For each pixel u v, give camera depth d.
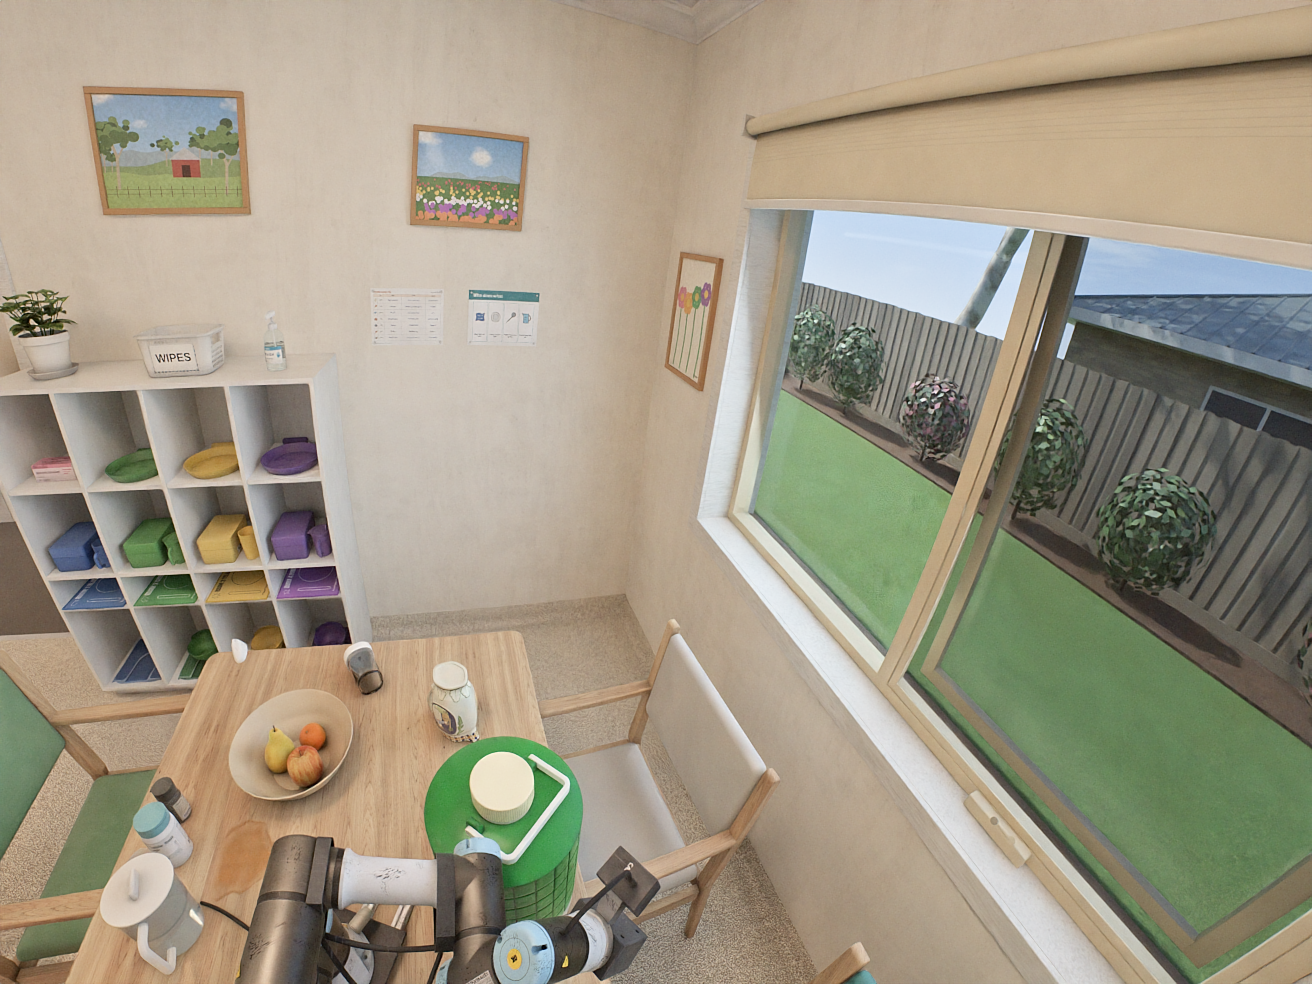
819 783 1.250
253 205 1.381
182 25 1.065
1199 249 0.426
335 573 1.862
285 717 0.960
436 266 1.728
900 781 0.961
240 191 1.336
